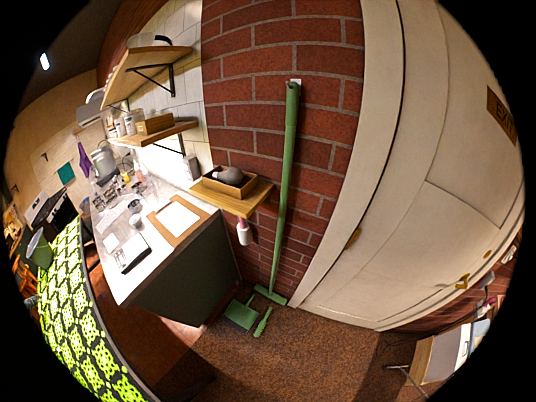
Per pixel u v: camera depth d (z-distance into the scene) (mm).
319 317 928
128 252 430
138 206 647
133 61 203
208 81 356
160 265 446
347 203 348
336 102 251
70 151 1201
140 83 461
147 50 189
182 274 564
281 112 323
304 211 453
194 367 542
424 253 279
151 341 622
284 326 895
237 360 653
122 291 313
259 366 617
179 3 166
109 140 674
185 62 341
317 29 165
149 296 401
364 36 129
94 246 1245
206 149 523
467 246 148
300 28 177
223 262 869
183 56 328
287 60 241
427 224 246
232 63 294
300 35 190
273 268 676
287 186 398
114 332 517
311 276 612
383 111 198
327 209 406
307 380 482
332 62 202
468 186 128
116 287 315
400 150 226
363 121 232
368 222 357
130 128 427
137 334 623
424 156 194
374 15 76
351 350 623
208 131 469
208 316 868
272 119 345
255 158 438
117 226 558
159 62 302
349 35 145
